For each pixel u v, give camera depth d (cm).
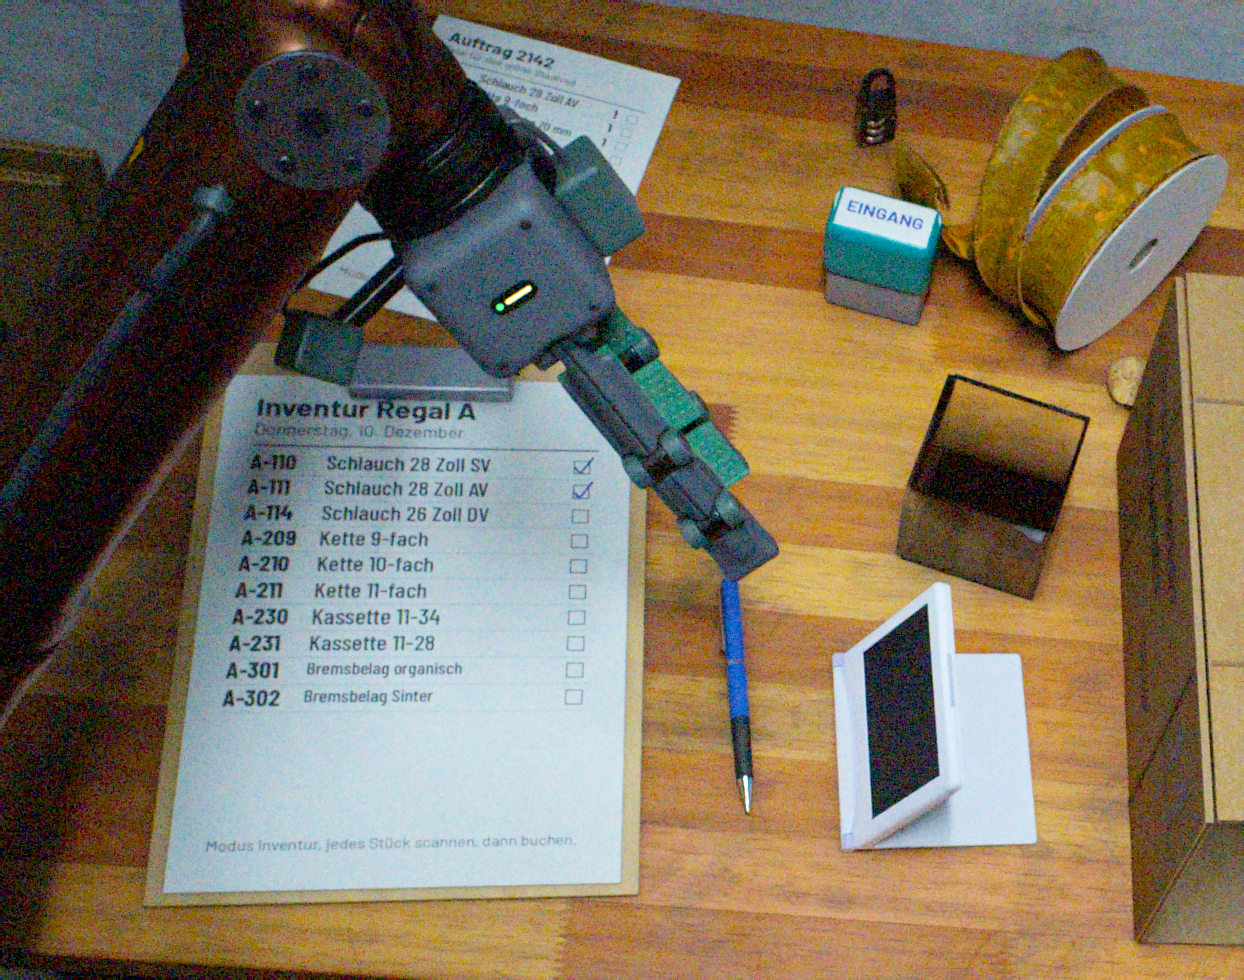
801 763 103.4
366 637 101.8
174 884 94.8
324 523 104.1
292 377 107.4
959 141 123.0
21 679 72.0
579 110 118.9
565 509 106.9
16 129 141.3
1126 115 116.7
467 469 106.9
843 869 101.3
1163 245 114.6
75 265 66.1
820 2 128.5
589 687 102.7
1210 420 95.7
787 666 105.7
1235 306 98.9
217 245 65.0
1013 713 106.4
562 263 75.3
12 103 139.0
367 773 98.7
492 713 101.2
